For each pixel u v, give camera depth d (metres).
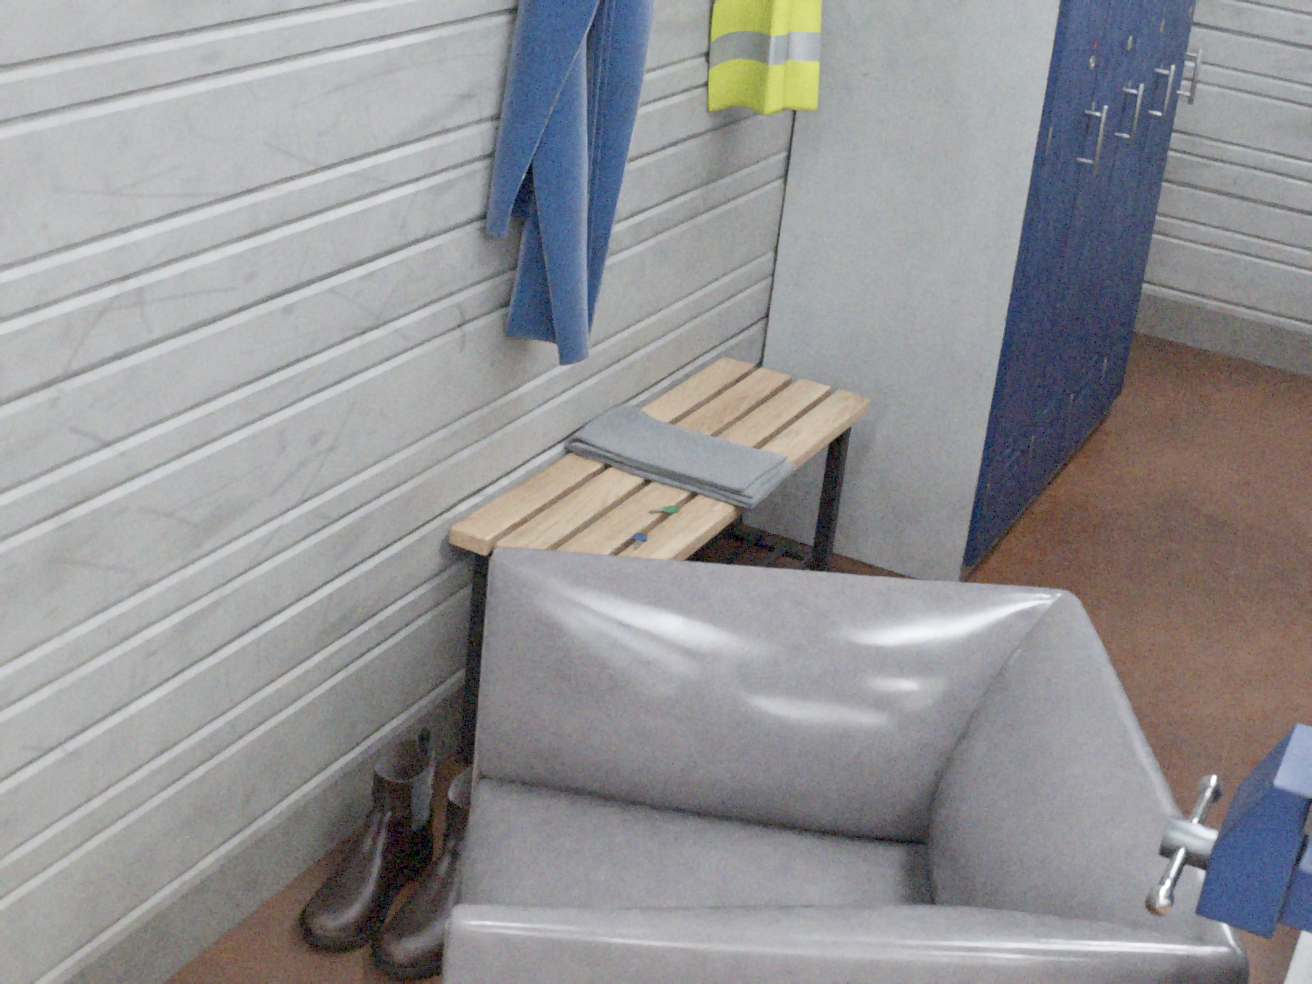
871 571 3.787
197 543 2.243
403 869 2.637
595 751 2.102
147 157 1.999
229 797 2.430
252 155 2.165
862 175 3.619
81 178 1.913
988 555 3.919
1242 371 5.217
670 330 3.390
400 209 2.480
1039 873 1.763
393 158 2.436
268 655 2.440
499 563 2.113
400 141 2.441
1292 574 3.993
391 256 2.502
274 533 2.389
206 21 2.033
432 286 2.600
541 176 2.652
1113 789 1.805
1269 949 2.728
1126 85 3.952
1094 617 3.704
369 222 2.421
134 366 2.061
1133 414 4.799
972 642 2.113
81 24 1.858
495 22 2.587
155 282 2.061
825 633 2.094
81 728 2.116
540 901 1.914
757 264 3.677
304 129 2.245
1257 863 1.303
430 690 2.886
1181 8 4.300
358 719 2.692
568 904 1.901
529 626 2.103
